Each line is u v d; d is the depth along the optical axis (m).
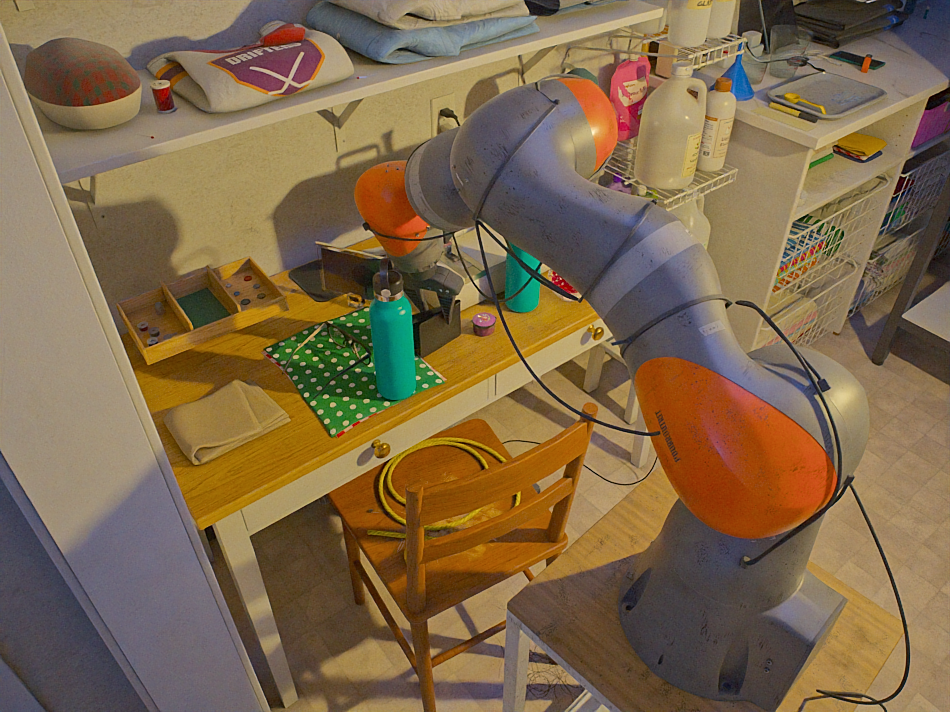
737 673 0.922
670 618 0.916
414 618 1.368
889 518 2.073
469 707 1.683
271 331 1.548
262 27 1.398
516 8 1.415
